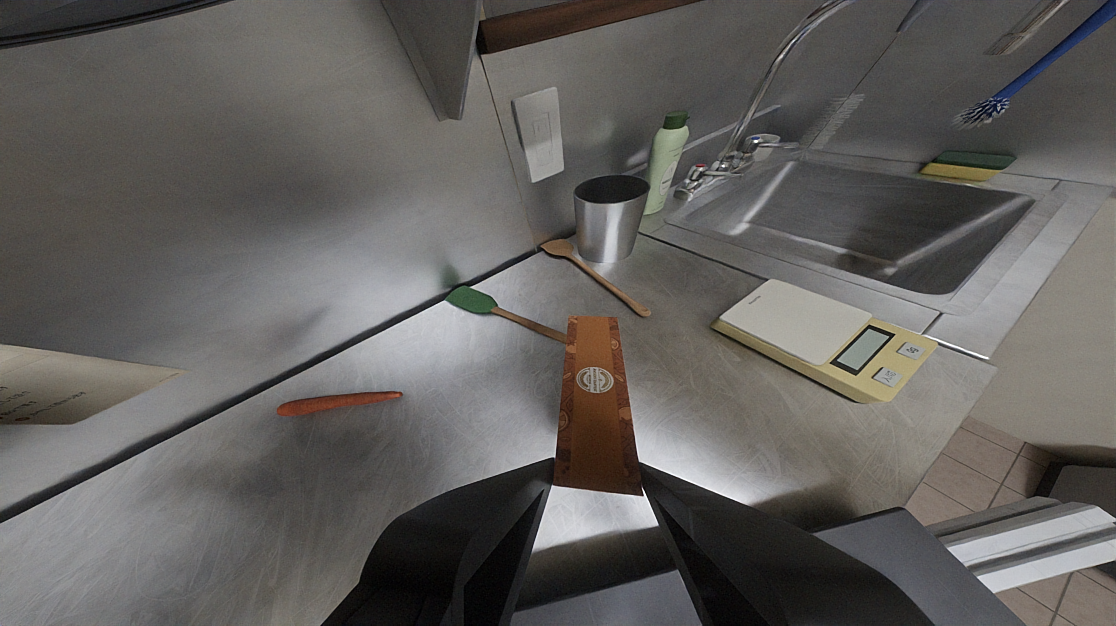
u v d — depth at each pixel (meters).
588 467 0.107
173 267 0.241
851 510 0.219
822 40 0.510
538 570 0.222
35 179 0.171
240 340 0.327
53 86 0.153
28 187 0.172
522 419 0.307
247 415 0.365
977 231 0.475
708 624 0.058
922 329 0.310
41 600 0.258
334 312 0.373
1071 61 0.376
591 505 0.245
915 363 0.263
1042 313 0.567
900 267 0.596
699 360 0.324
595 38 0.298
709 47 0.397
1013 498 0.696
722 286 0.396
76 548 0.285
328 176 0.255
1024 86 0.411
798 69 0.558
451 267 0.434
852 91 0.494
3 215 0.175
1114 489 0.606
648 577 0.188
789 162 0.613
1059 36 0.370
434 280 0.434
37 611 0.253
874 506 0.218
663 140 0.410
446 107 0.262
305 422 0.345
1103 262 0.473
